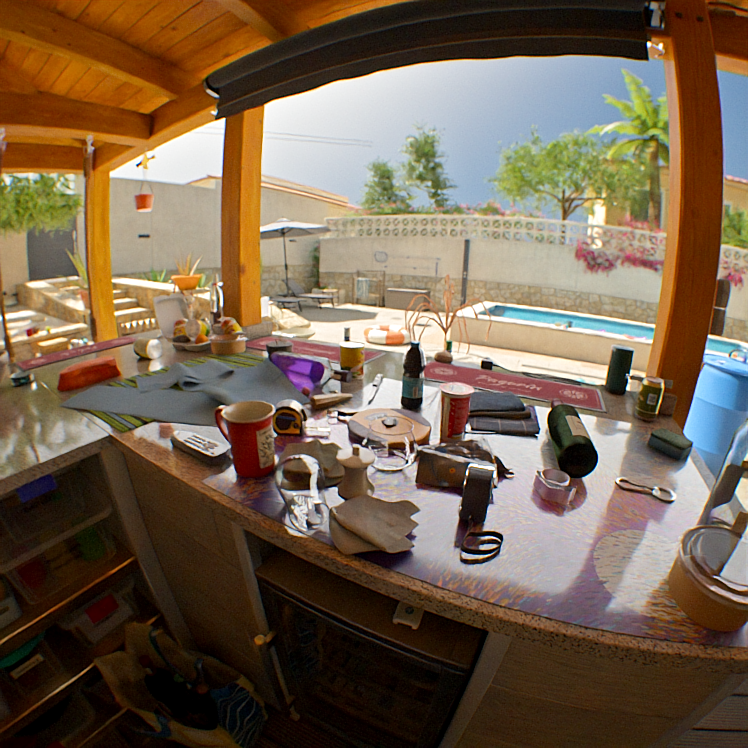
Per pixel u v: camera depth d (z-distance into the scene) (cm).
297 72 109.0
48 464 54.1
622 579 36.2
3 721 35.2
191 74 144.2
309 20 110.8
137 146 170.4
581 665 33.4
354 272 1127.4
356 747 71.7
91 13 79.2
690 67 59.4
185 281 477.9
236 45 124.7
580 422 65.8
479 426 79.0
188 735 55.6
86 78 124.7
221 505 50.8
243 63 110.8
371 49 95.9
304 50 102.8
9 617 45.7
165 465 58.5
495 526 48.1
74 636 67.5
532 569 39.7
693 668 23.8
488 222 956.0
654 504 50.2
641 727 31.1
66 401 80.2
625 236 764.6
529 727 40.2
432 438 74.7
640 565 37.9
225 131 136.0
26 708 41.6
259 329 165.4
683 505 48.8
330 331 680.9
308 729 78.9
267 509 50.1
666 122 743.3
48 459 54.1
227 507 50.1
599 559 40.1
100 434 66.4
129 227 752.8
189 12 96.2
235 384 99.7
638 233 747.6
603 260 804.0
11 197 341.6
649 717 30.2
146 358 126.3
